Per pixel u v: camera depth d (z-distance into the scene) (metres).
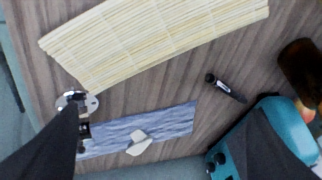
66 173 0.096
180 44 0.303
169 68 0.350
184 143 0.579
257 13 0.291
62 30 0.242
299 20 0.337
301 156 0.396
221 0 0.266
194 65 0.359
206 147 0.641
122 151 0.527
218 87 0.395
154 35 0.286
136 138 0.449
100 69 0.301
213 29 0.297
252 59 0.384
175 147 0.584
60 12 0.235
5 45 0.272
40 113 0.352
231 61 0.374
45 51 0.267
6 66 0.395
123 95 0.371
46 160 0.080
